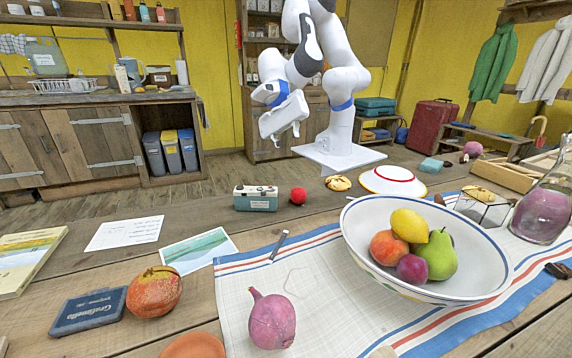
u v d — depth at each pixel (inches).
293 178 99.02
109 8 80.29
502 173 31.81
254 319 12.97
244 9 87.91
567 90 81.84
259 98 28.99
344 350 13.71
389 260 17.66
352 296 16.85
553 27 84.94
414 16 129.75
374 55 130.24
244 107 108.29
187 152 92.36
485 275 16.39
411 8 126.88
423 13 126.92
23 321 14.99
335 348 13.80
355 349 13.76
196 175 94.78
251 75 105.18
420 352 13.65
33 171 73.89
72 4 76.64
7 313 15.44
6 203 76.44
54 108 69.39
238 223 24.19
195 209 26.31
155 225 23.64
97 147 77.69
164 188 90.00
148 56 92.83
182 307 15.97
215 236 22.31
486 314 15.76
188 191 88.26
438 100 127.08
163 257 19.88
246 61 104.67
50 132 71.39
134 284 14.47
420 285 16.06
